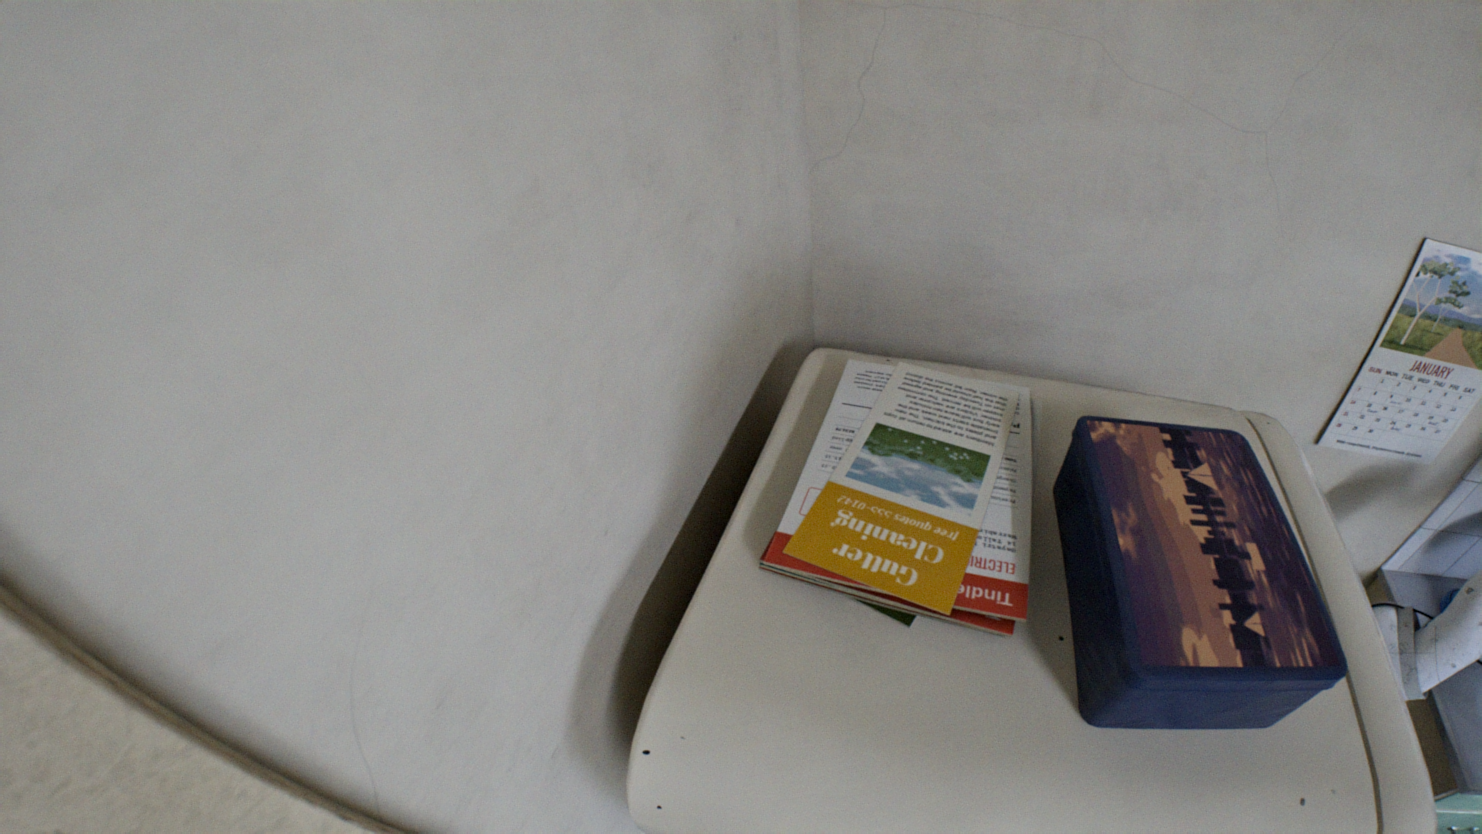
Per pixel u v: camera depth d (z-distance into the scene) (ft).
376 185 0.658
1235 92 1.673
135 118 0.353
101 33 0.295
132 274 0.389
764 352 2.460
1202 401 2.594
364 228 0.656
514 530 1.059
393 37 0.613
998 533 1.347
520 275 0.973
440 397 0.841
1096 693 0.964
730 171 1.800
